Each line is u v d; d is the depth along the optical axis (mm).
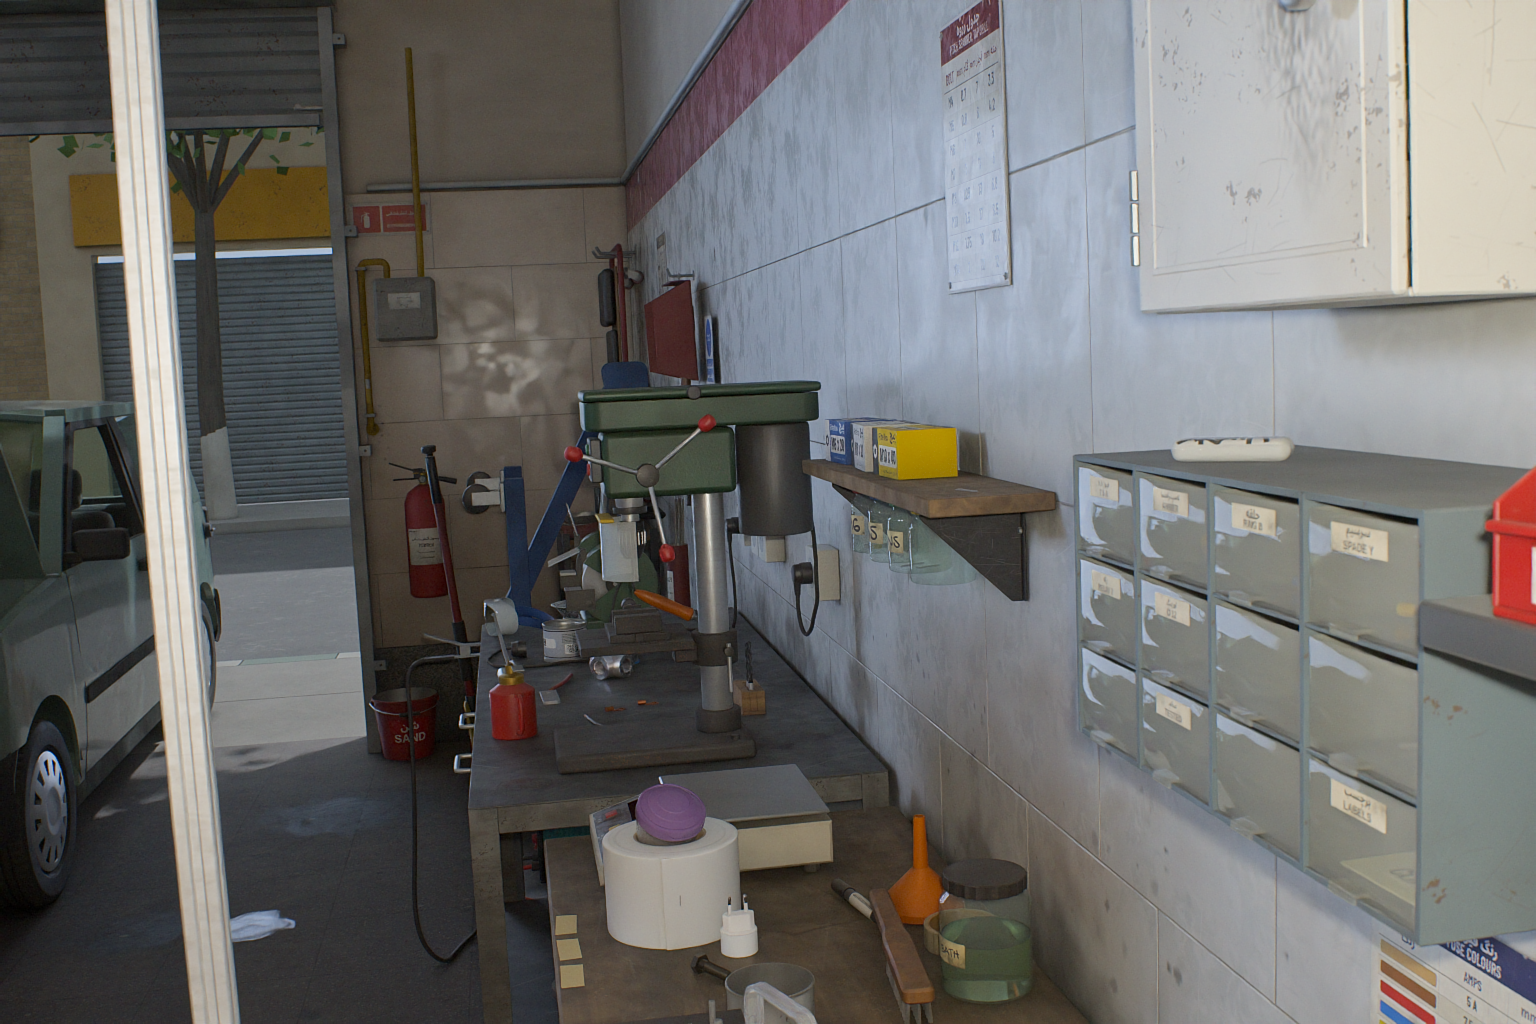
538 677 2912
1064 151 1389
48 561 4625
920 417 1931
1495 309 793
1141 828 1307
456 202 5891
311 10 5661
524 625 3356
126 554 4758
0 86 5469
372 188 5811
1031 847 1600
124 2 705
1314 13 712
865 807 2166
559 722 2540
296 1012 3521
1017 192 1520
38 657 4272
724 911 1667
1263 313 1042
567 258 5989
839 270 2335
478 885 2076
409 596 6001
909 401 1979
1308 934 1029
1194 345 1151
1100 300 1327
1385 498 666
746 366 3283
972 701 1781
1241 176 795
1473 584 623
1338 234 706
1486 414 807
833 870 1872
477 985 3646
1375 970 944
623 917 1659
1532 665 512
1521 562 522
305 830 4946
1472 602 567
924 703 1996
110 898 4345
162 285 717
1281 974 1070
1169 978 1264
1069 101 1368
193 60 5585
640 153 5160
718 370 3712
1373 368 912
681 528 4105
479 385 5973
